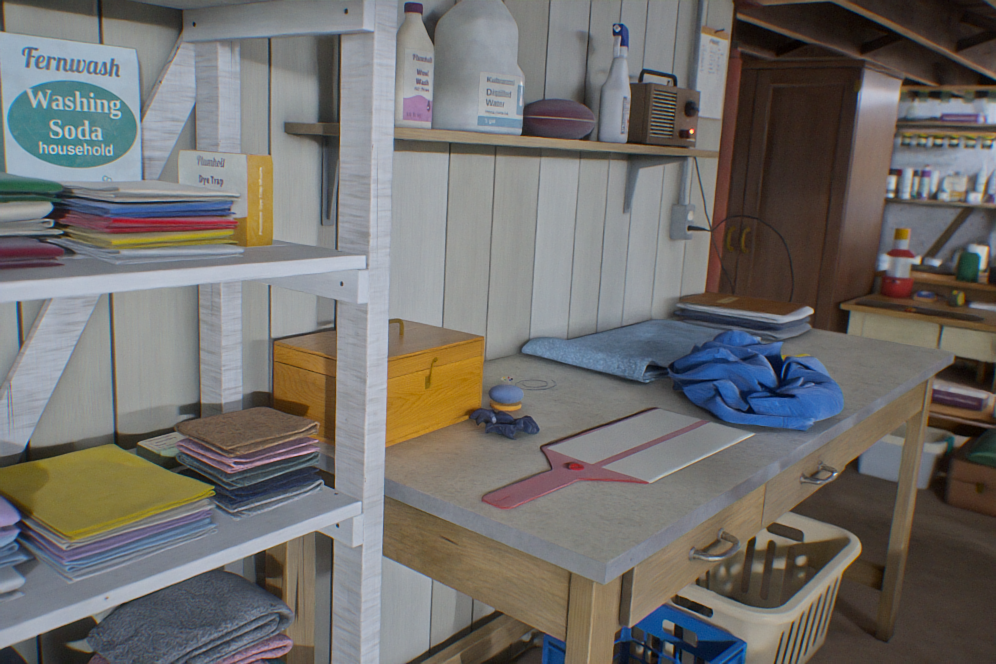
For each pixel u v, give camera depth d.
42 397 1.239
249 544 1.065
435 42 1.662
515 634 2.185
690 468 1.397
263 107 1.461
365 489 1.202
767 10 3.242
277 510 1.157
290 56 1.485
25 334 1.225
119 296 1.322
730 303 2.577
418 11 1.535
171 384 1.415
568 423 1.596
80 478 1.109
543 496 1.251
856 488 3.756
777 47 4.324
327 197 1.590
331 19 1.098
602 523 1.170
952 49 3.787
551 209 2.138
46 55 1.091
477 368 1.587
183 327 1.415
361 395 1.180
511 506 1.203
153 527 1.028
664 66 2.437
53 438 1.281
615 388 1.854
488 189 1.943
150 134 1.297
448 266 1.883
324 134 1.432
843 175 3.669
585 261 2.294
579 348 2.017
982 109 5.889
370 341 1.162
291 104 1.503
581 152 2.197
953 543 3.249
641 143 2.179
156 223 0.966
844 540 2.475
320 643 1.776
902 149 6.237
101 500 1.046
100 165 1.166
